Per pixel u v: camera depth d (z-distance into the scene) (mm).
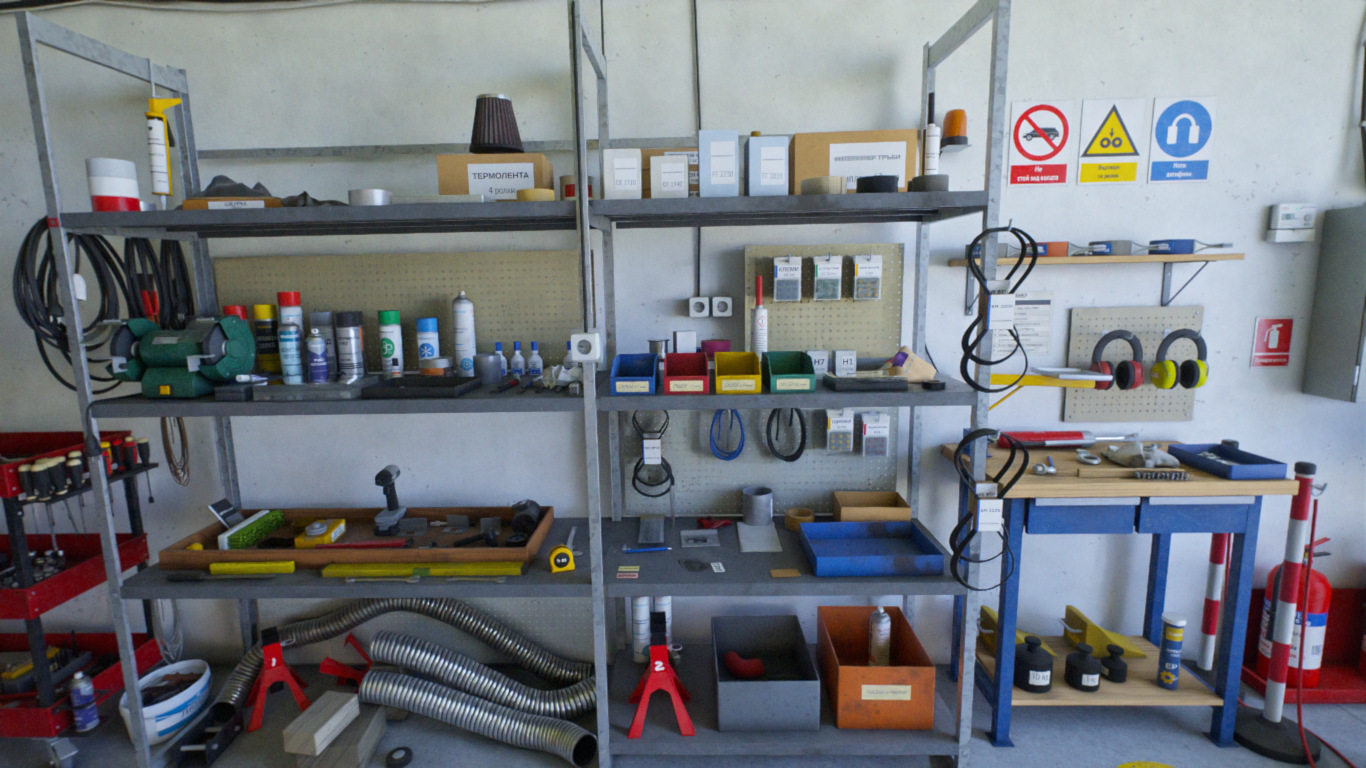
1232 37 2096
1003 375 2126
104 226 1705
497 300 2213
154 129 1996
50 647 2305
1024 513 1952
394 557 1937
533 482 2396
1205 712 2162
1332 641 2384
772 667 2232
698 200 1646
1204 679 2254
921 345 2168
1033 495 1857
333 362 2122
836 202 1638
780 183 1674
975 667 2215
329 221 1694
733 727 1924
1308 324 2228
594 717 2199
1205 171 2159
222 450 2295
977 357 1656
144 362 1836
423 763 2004
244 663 2296
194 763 2017
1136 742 2031
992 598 2414
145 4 2158
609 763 1902
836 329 2196
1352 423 2276
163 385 1817
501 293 2209
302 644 2326
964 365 1638
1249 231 2187
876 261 2105
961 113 2068
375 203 1745
